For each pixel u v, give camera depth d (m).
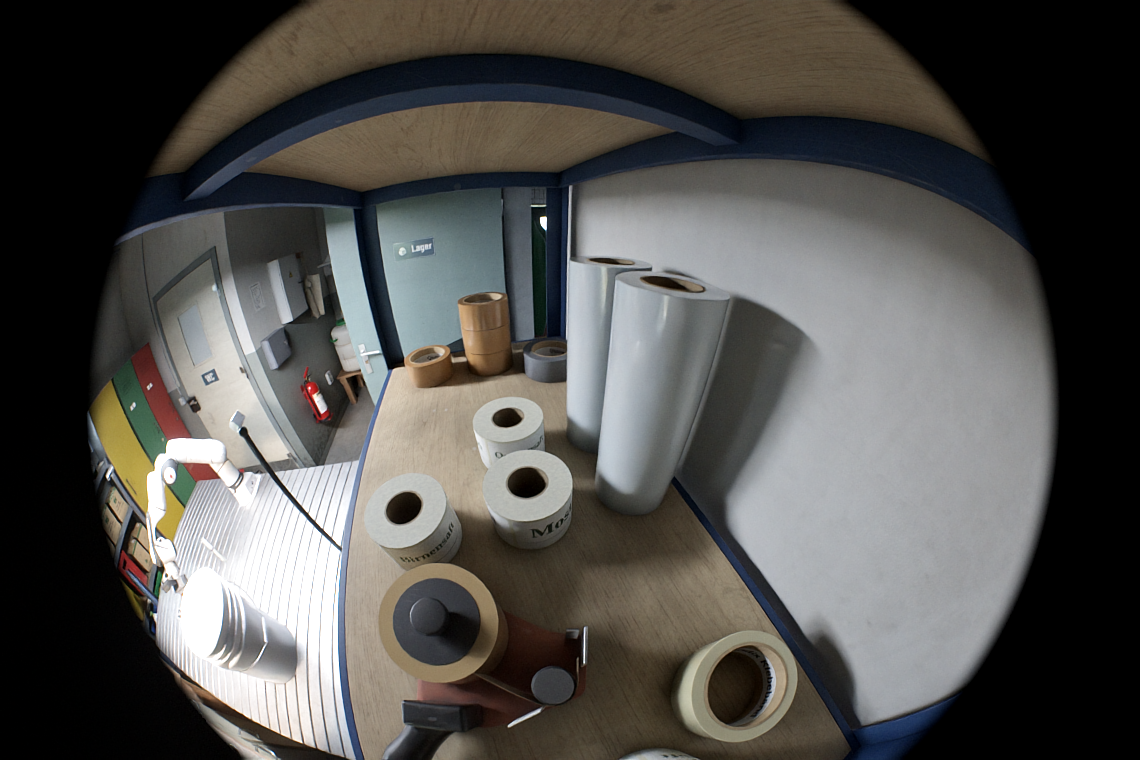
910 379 0.102
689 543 0.284
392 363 0.614
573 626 0.214
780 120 0.103
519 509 0.253
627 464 0.271
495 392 0.519
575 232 0.575
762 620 0.198
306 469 1.059
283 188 0.144
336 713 0.294
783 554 0.223
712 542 0.282
